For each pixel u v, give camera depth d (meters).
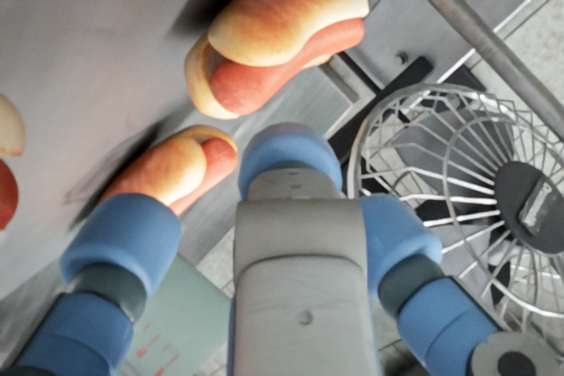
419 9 0.561
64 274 0.165
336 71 0.663
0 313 0.500
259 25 0.223
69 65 0.190
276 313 0.094
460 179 0.458
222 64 0.223
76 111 0.224
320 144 0.154
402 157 0.449
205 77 0.229
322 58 0.327
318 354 0.089
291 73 0.255
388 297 0.168
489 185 0.458
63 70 0.190
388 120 0.663
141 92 0.264
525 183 0.427
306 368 0.088
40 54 0.171
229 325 0.101
